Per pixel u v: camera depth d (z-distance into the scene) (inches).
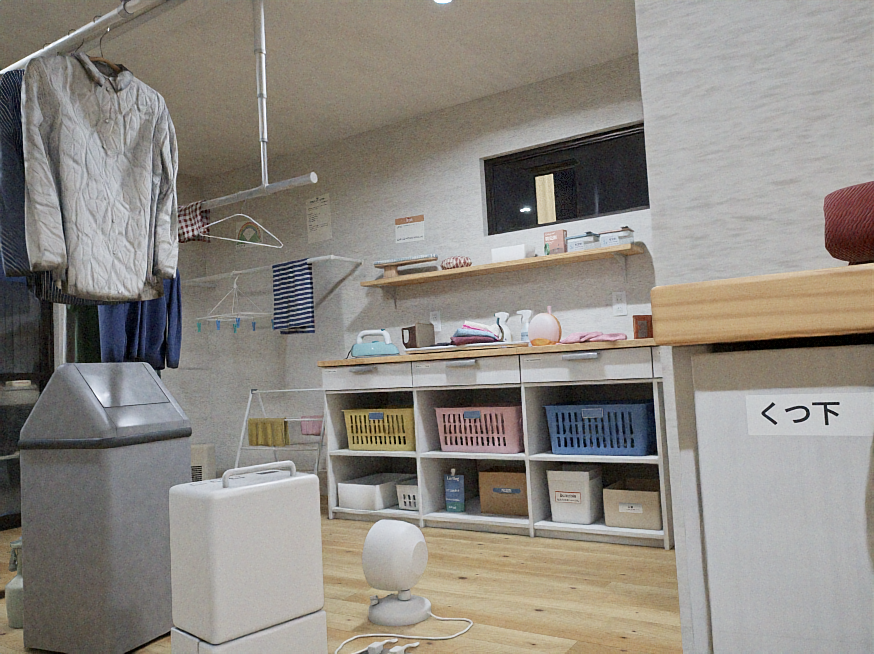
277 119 164.14
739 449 11.32
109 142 86.62
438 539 126.65
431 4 116.22
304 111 160.09
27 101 77.53
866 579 10.34
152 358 117.09
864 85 25.33
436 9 117.92
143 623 81.83
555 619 84.00
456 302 159.82
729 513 11.37
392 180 170.46
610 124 141.24
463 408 134.60
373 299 172.74
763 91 27.14
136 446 82.83
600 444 120.74
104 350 109.45
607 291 140.76
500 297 153.76
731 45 27.81
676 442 28.59
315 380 182.41
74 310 112.73
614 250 131.69
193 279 191.67
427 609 86.92
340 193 179.31
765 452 11.11
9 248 80.33
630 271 138.33
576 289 144.31
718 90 28.04
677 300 11.40
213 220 205.40
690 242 28.48
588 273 143.00
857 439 10.44
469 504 145.67
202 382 202.43
